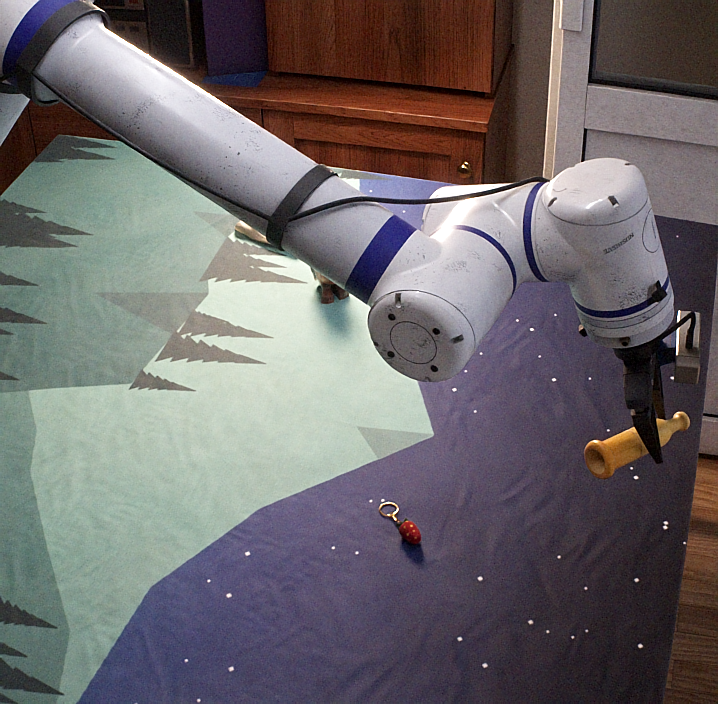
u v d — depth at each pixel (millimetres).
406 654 1426
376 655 1426
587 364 1825
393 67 2647
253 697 1382
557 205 1136
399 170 2727
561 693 1372
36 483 1658
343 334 1894
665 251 2048
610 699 1362
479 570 1523
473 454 1684
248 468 1675
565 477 1644
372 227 1127
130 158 2330
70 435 1732
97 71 1152
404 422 1738
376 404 1769
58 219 2171
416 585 1508
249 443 1713
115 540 1576
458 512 1601
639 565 1518
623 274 1148
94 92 1156
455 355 1096
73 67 1156
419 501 1619
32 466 1684
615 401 1759
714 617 2306
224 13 2672
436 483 1644
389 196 2196
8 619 1473
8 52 1159
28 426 1749
